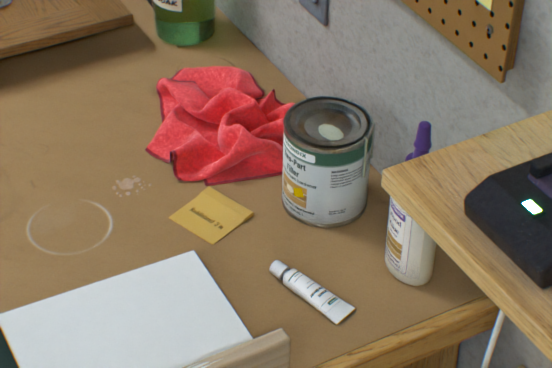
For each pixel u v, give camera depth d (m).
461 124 1.396
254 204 1.549
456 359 1.545
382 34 1.493
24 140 1.641
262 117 1.640
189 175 1.583
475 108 1.361
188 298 1.397
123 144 1.639
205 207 1.539
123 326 1.361
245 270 1.455
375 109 1.566
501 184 0.951
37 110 1.694
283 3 1.710
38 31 1.745
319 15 1.613
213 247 1.485
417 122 1.482
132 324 1.364
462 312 1.408
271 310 1.404
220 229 1.508
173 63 1.791
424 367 1.517
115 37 1.842
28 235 1.495
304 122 1.491
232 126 1.593
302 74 1.725
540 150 1.043
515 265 0.931
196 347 1.339
